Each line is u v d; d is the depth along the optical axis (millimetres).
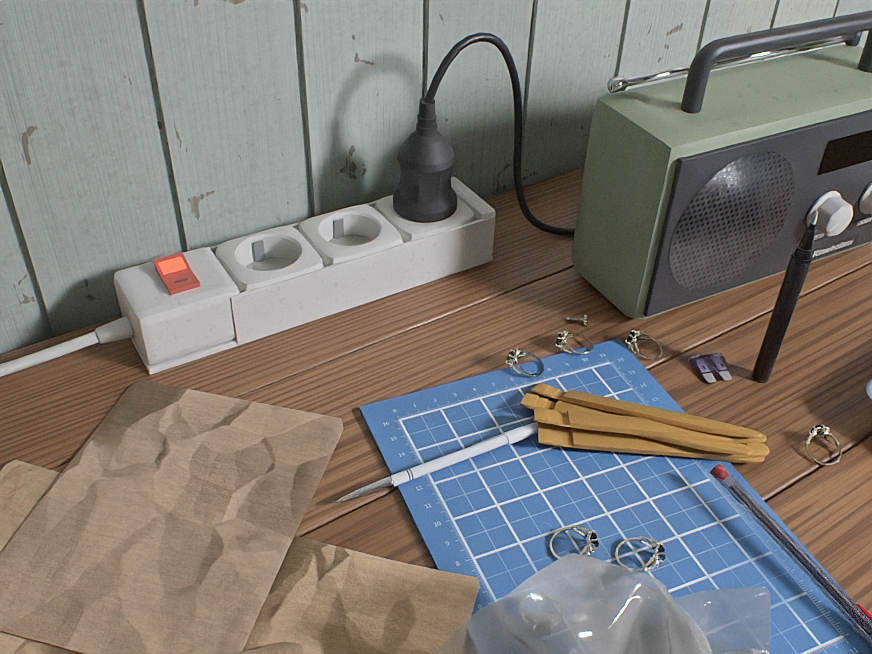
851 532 453
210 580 416
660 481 472
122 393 516
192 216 580
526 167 733
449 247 601
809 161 552
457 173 692
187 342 530
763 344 527
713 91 545
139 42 499
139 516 443
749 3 779
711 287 579
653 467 480
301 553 430
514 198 704
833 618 410
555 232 659
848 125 550
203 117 546
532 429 489
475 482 467
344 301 577
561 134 735
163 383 523
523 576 422
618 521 450
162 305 512
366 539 440
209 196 579
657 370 547
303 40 556
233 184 584
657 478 474
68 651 386
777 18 812
